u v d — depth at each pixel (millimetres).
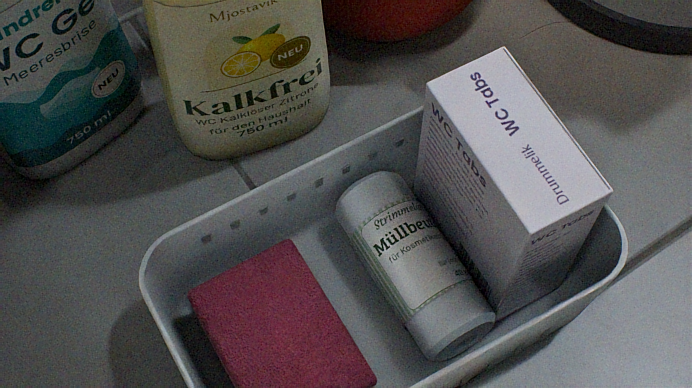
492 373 482
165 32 433
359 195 480
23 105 469
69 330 497
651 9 536
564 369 482
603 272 463
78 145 523
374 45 573
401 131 482
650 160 534
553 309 428
